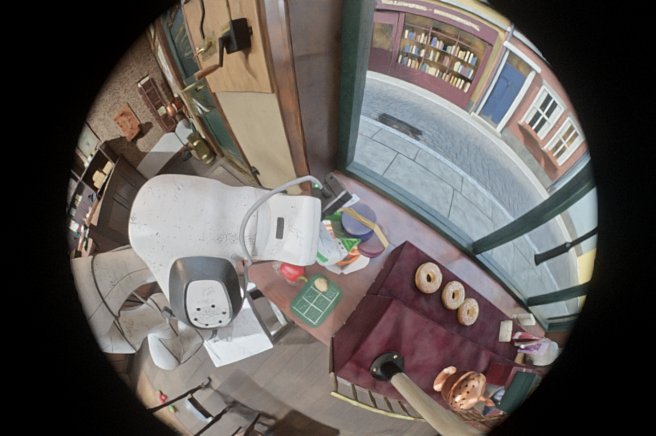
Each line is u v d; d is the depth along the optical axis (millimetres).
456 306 315
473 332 287
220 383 548
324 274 524
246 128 581
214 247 109
